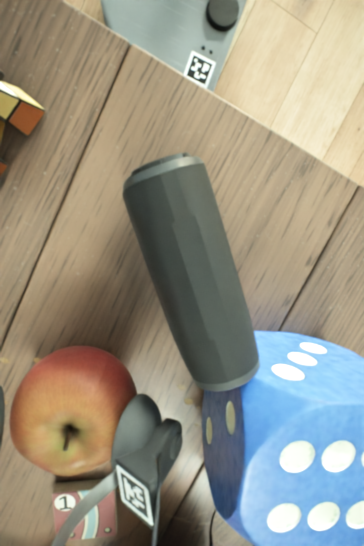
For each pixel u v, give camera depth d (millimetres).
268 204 201
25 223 184
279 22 850
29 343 199
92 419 146
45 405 143
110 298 200
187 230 116
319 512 145
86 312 200
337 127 930
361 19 876
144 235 122
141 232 123
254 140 191
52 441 148
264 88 880
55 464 149
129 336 207
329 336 227
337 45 882
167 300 129
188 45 690
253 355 135
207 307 123
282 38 859
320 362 173
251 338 135
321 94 904
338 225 211
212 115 185
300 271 213
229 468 152
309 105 906
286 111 901
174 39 684
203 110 184
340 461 140
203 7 678
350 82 908
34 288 192
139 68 175
